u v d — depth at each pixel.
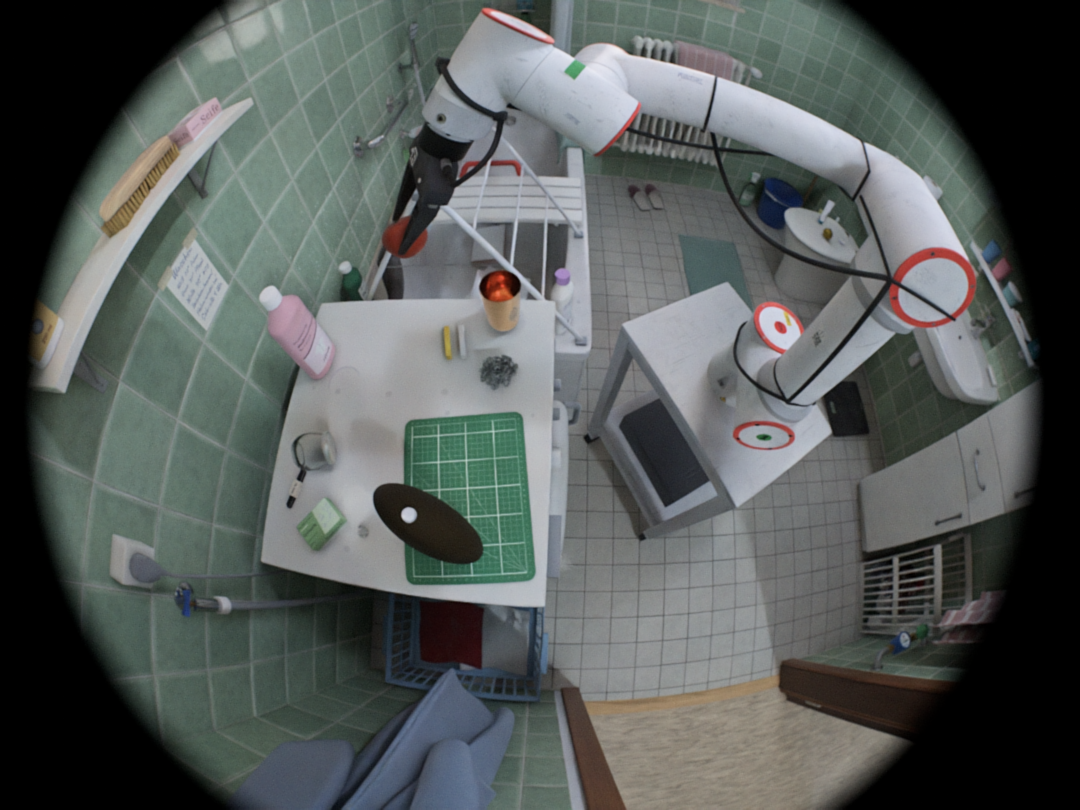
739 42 1.235
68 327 0.193
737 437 0.659
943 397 1.101
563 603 1.361
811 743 0.990
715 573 1.384
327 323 0.832
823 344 0.423
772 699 1.132
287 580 0.807
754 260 2.029
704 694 1.176
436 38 1.394
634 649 1.280
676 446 1.263
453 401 0.752
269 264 0.722
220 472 0.605
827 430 0.787
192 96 0.329
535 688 1.127
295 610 0.818
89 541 0.259
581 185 1.436
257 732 0.463
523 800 0.452
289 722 0.572
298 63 0.574
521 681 1.238
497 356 0.758
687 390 0.830
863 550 1.351
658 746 1.097
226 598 0.515
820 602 1.290
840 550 1.375
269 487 0.774
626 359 0.991
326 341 0.755
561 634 1.313
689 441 0.825
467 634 1.300
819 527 1.427
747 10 1.028
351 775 0.360
